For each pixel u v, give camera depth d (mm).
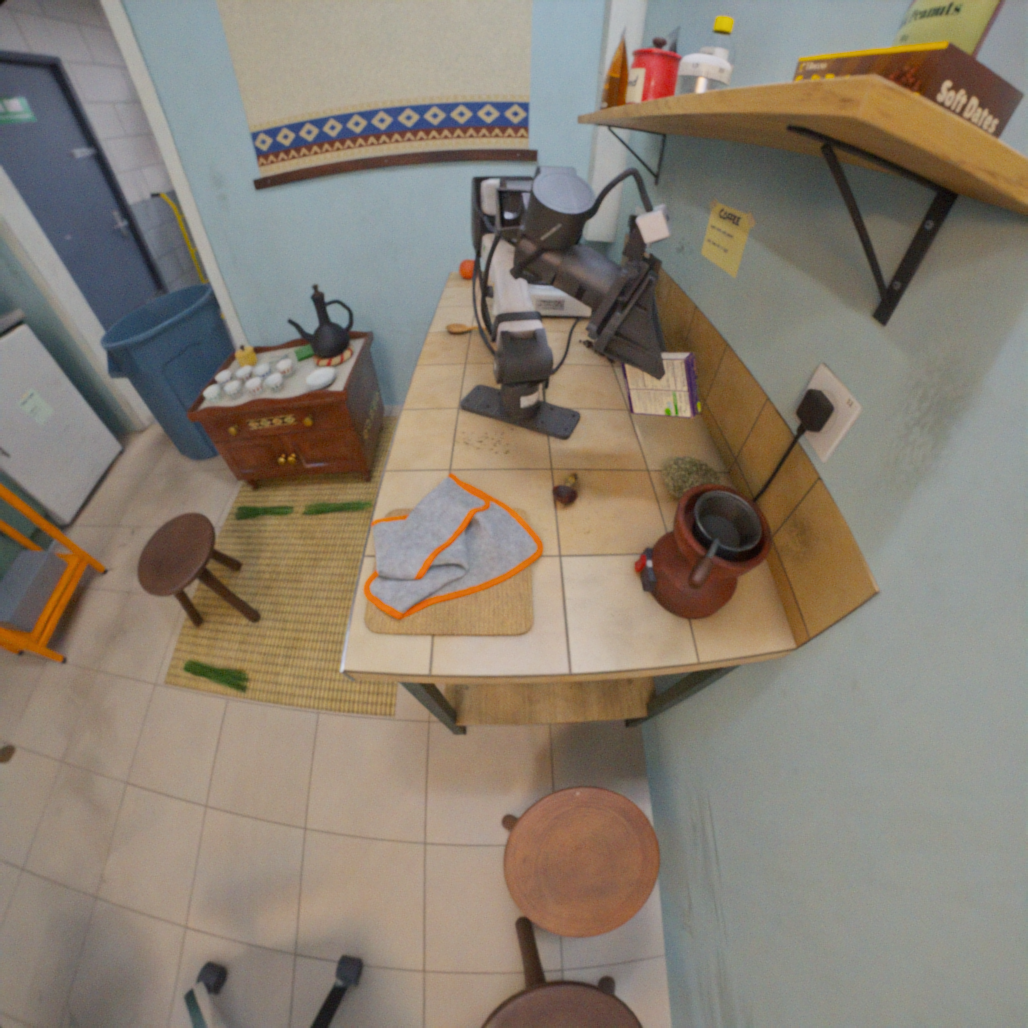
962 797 179
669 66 388
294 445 1288
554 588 467
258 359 1314
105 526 1315
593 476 581
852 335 318
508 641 425
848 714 321
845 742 317
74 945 462
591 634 433
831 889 276
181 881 624
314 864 722
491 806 863
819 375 370
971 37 95
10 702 790
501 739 975
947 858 175
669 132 571
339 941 611
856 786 287
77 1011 382
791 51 275
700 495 416
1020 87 109
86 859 591
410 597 430
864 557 324
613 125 636
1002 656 173
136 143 1558
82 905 521
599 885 529
